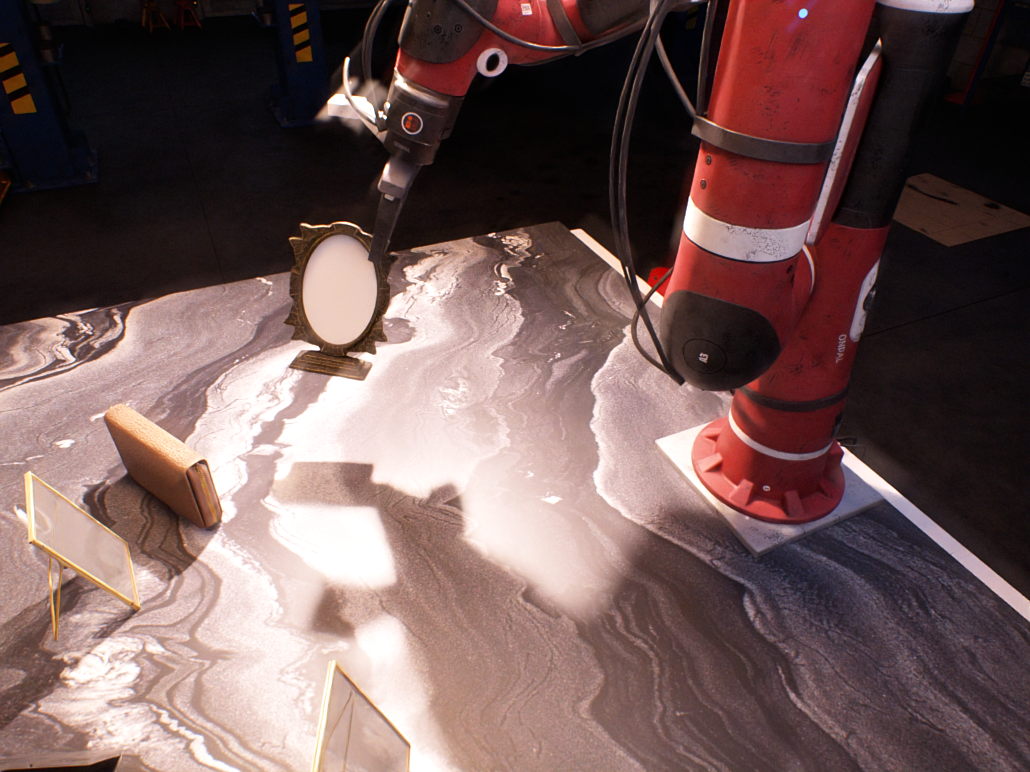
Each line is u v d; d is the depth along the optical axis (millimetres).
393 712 737
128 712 730
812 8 502
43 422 1074
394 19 7524
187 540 906
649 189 4114
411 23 745
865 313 829
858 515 970
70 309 2956
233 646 792
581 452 1054
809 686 772
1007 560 2048
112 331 1269
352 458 1031
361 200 3889
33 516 733
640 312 706
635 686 767
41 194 3841
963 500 2230
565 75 5985
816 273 796
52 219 3607
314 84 4794
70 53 6121
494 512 957
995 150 4796
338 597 845
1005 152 4770
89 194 3857
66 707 733
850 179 730
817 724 739
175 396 1131
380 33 7011
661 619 833
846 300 801
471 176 4197
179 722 723
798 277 737
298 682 760
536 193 4026
